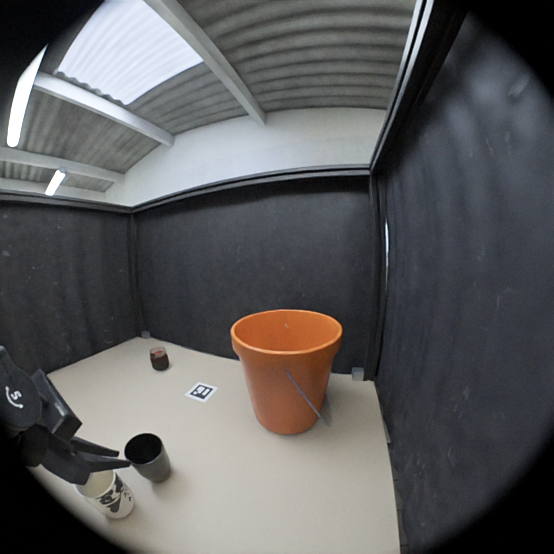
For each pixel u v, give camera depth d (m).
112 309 0.752
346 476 0.246
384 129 0.310
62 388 0.352
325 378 0.377
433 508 0.089
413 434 0.226
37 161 1.040
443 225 0.218
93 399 0.370
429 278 0.273
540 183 0.058
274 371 0.332
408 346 0.341
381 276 0.536
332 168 0.542
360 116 1.308
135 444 0.227
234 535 0.129
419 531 0.079
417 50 0.104
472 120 0.114
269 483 0.243
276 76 1.053
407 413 0.268
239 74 1.035
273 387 0.343
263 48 0.786
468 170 0.143
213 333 0.773
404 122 0.248
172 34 0.574
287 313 0.566
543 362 0.054
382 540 0.098
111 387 0.453
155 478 0.189
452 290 0.204
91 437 0.242
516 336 0.086
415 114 0.218
